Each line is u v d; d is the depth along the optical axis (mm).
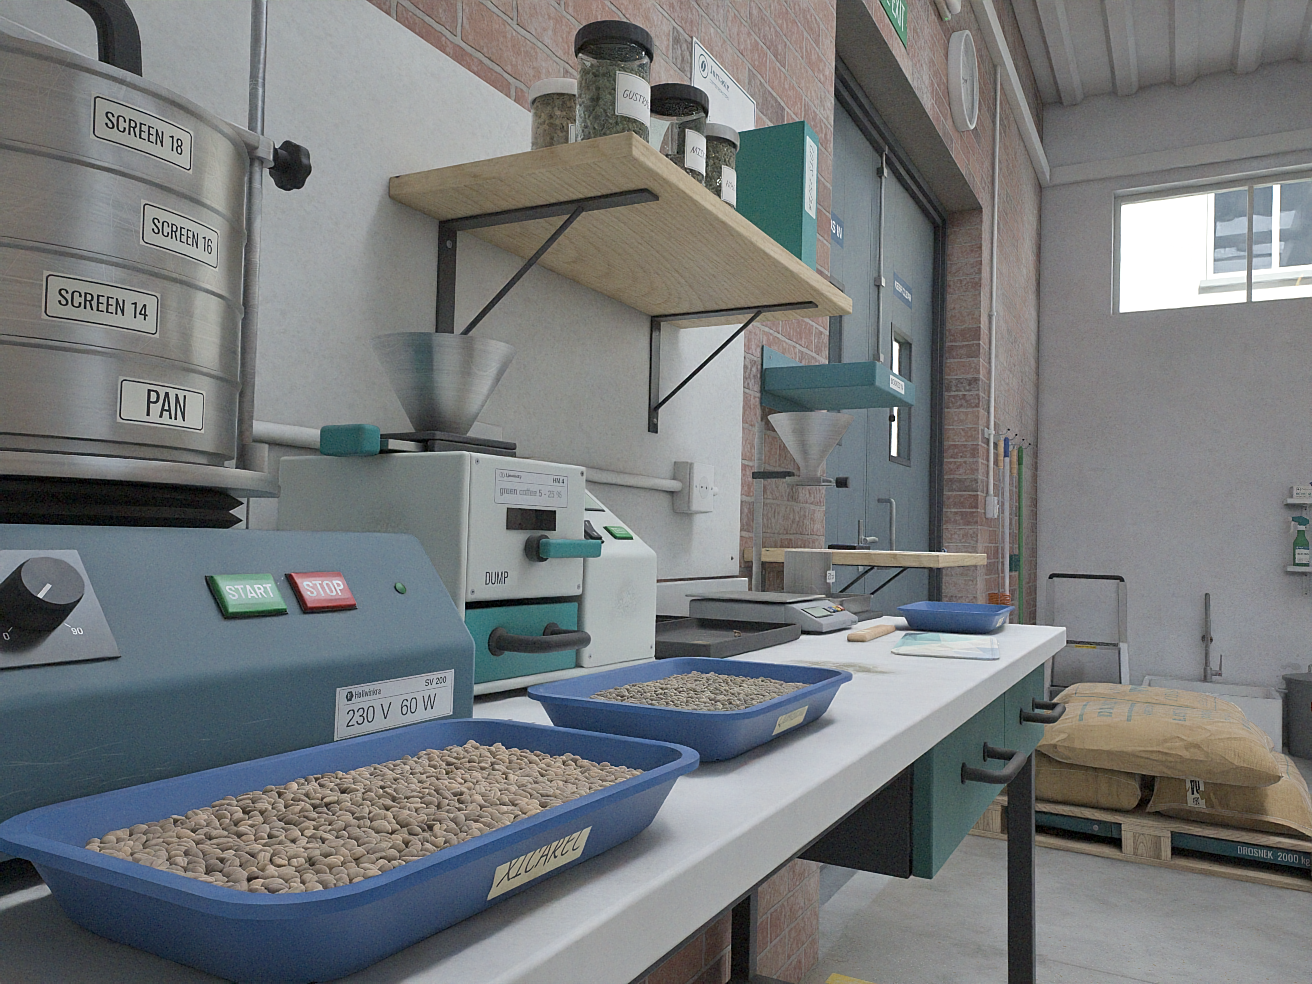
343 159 1069
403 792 408
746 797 523
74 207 466
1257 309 5636
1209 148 5746
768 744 660
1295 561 5369
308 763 447
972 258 4449
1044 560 6077
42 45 460
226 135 540
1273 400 5577
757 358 2115
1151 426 5846
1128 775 3404
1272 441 5569
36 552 410
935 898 2932
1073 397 6049
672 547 1755
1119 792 3403
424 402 865
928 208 4250
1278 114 5645
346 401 1072
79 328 466
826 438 1762
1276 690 5281
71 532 432
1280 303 5588
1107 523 5927
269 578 496
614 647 941
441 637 576
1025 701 1481
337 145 1062
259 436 954
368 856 334
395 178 1125
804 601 1566
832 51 2552
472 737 528
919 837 944
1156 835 3314
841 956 2504
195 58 914
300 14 1020
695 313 1643
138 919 306
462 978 304
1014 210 5247
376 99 1113
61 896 326
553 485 863
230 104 946
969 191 4235
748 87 2065
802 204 1508
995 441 4739
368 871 322
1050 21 5186
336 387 1059
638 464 1645
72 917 328
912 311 4137
